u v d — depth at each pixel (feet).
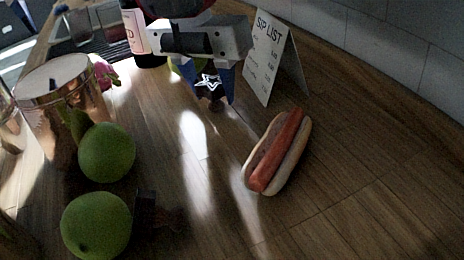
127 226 0.806
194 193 1.037
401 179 0.980
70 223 0.719
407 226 0.828
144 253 0.859
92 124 1.109
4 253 0.684
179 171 1.126
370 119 1.261
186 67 1.287
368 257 0.773
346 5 1.335
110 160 0.991
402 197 0.919
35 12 13.690
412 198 0.908
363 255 0.782
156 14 0.992
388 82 1.221
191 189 1.052
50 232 0.925
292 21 1.826
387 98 1.250
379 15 1.168
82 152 0.981
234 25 0.984
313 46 1.645
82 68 1.036
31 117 0.963
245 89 1.535
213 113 1.396
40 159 1.247
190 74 1.320
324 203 0.949
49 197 1.059
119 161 1.012
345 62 1.441
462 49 0.843
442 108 1.020
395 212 0.878
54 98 0.938
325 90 1.468
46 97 0.921
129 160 1.050
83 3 4.021
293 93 1.469
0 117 1.110
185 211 0.979
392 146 1.115
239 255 0.836
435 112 1.029
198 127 1.325
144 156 1.208
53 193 1.075
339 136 1.195
